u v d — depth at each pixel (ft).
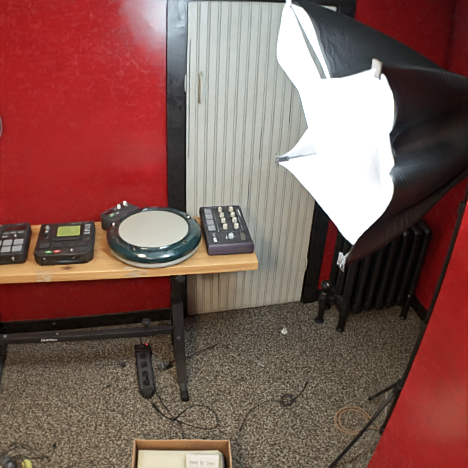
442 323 3.275
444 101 2.955
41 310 7.546
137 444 5.287
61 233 5.800
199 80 6.259
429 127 3.334
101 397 6.692
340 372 7.300
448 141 3.354
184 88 6.219
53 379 6.887
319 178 4.340
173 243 5.603
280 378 7.187
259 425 6.433
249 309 8.505
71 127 6.174
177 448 5.362
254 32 6.073
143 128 6.426
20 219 6.659
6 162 6.180
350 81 2.616
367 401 6.798
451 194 7.276
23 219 6.671
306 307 8.594
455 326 3.120
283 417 6.560
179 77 6.125
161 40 5.867
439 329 3.314
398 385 5.480
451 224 7.345
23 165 6.267
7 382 6.720
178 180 6.884
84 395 6.692
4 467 5.390
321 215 7.756
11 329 7.575
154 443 5.287
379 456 4.249
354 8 6.104
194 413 6.571
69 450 5.850
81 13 5.440
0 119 5.791
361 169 3.120
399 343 7.839
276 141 6.972
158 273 5.611
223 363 7.414
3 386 6.642
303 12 3.570
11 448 5.729
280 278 8.303
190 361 7.418
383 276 7.687
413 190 3.091
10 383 6.712
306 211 7.725
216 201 7.258
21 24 5.306
